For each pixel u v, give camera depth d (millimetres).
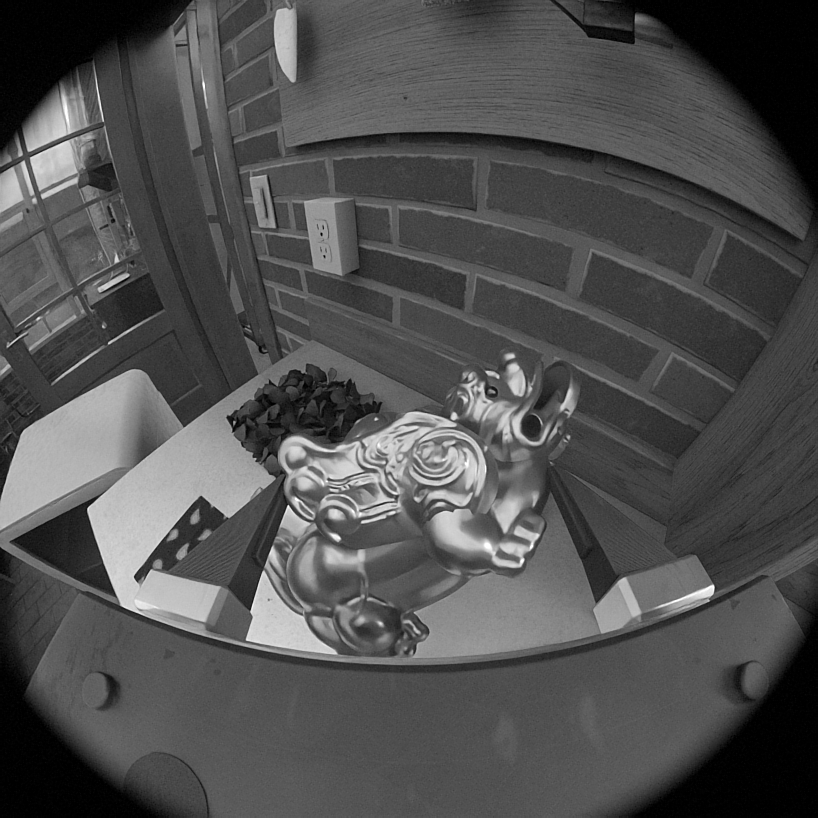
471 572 73
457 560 73
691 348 235
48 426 536
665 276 221
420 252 398
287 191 466
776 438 127
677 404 276
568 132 185
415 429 88
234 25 248
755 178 99
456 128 241
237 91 358
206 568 61
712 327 208
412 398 540
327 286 568
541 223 276
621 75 120
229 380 1789
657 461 313
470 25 150
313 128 330
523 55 153
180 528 366
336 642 94
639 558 54
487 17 137
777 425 129
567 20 107
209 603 52
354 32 200
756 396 169
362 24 189
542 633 276
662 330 250
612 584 53
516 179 260
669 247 202
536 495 83
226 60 313
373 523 85
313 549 96
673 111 115
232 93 366
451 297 411
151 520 371
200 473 433
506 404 91
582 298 294
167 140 838
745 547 120
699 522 194
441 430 84
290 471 88
